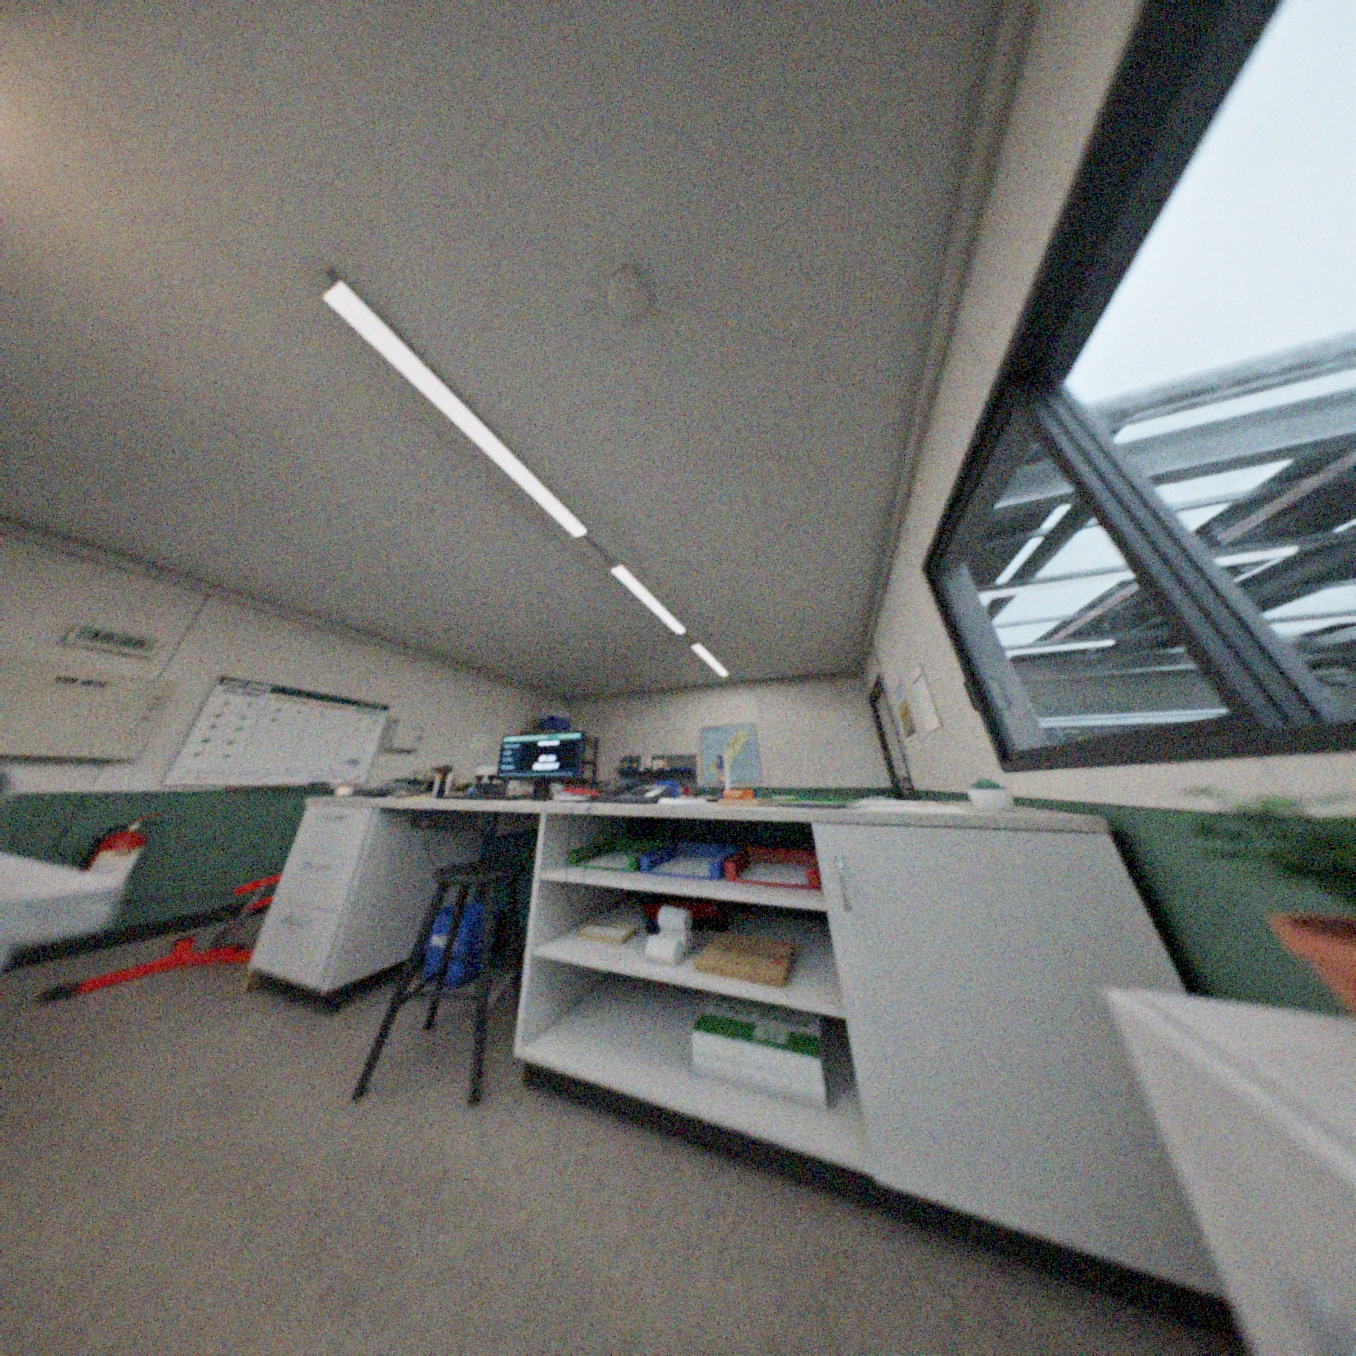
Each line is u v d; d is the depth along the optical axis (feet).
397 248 3.081
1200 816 2.014
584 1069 3.206
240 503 5.890
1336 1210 0.630
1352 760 1.382
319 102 2.420
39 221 2.932
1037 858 2.635
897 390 4.197
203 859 7.418
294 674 9.275
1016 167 2.326
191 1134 2.961
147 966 5.452
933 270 3.214
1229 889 1.940
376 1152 2.816
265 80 2.344
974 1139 2.262
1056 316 2.445
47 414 4.467
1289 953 1.724
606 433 4.712
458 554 7.207
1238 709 1.757
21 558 6.268
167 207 2.861
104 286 3.316
